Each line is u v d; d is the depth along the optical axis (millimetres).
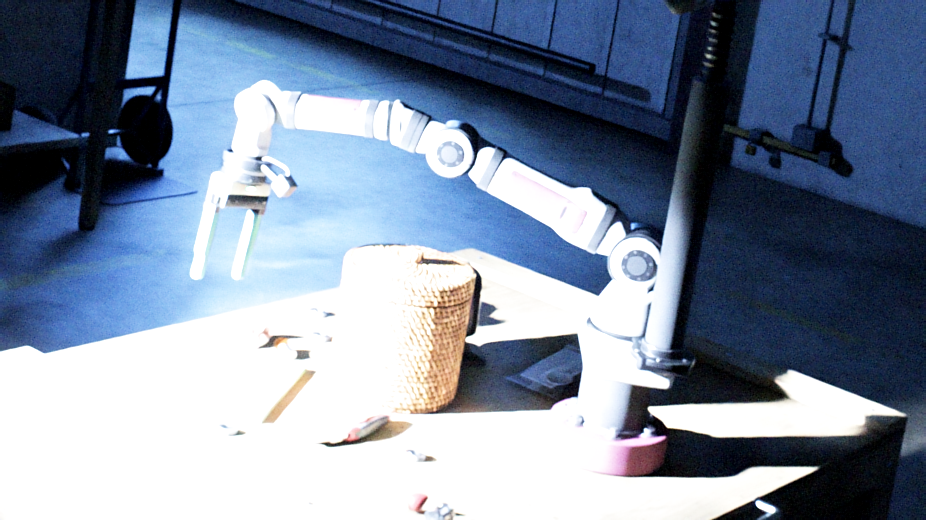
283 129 7302
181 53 8240
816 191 7687
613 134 8101
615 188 7263
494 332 3291
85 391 2725
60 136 5798
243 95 2829
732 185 7598
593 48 8297
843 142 7612
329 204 6461
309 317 3214
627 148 7904
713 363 3299
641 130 8080
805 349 5819
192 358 2926
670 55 8074
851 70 7581
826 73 7642
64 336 4957
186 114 7282
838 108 7619
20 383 2752
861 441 3080
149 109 6497
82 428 2686
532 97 8438
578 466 2790
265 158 2837
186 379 2844
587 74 8320
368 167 6983
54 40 6381
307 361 3022
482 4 8623
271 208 6311
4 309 5069
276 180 2807
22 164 6175
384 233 6250
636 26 8170
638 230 2802
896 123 7481
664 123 8015
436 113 7948
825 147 7657
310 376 2965
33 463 2743
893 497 4827
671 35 8067
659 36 8108
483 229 6473
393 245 3002
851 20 7572
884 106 7507
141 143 6474
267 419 2780
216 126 7186
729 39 2658
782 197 7544
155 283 5447
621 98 8226
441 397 2904
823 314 6182
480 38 8405
